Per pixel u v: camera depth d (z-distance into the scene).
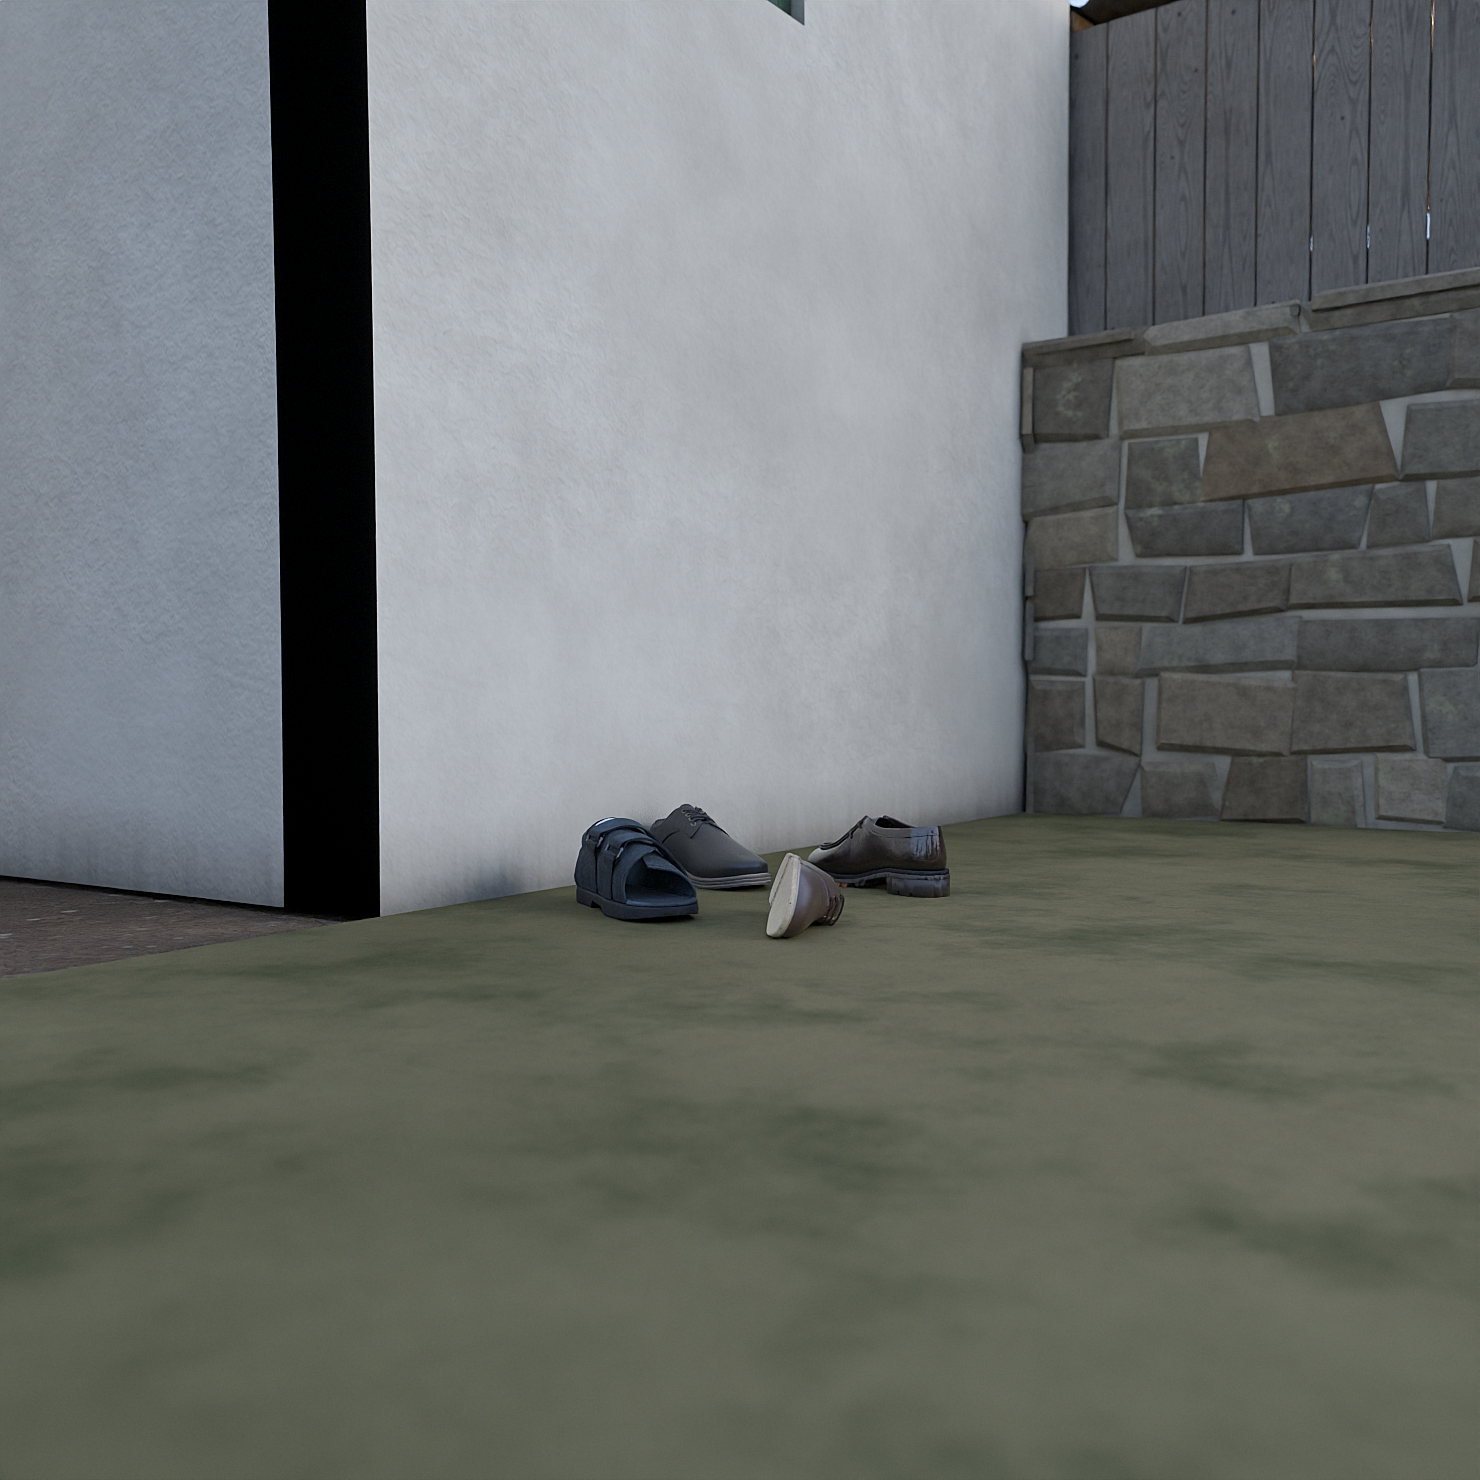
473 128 2.074
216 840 2.142
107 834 2.300
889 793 3.056
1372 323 3.132
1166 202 3.679
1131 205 3.729
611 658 2.322
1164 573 3.381
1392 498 3.097
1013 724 3.551
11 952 1.785
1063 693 3.526
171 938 1.874
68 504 2.344
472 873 2.077
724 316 2.567
